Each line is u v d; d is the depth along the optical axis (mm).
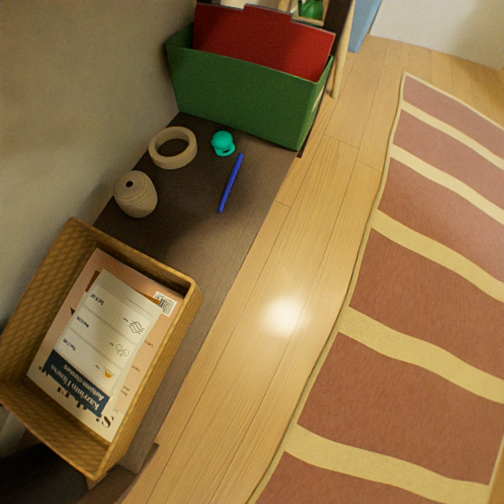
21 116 276
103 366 391
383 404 536
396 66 970
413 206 707
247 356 579
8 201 314
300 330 599
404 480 471
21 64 237
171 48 426
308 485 476
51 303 413
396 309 609
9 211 323
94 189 491
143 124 538
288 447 506
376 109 850
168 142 560
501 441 480
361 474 482
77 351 397
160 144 554
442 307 611
